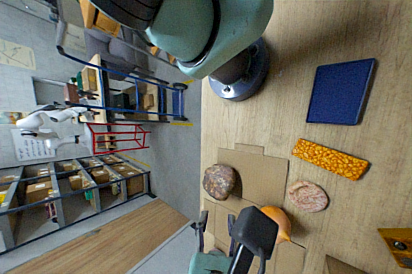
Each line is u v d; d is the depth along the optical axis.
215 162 0.449
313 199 0.279
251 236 0.079
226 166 0.401
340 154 0.244
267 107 0.326
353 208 0.251
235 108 0.381
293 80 0.287
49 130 2.985
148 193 2.719
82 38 2.489
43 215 1.997
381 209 0.230
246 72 0.300
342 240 0.266
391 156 0.216
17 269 1.277
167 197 2.380
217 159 0.438
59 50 0.807
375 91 0.219
